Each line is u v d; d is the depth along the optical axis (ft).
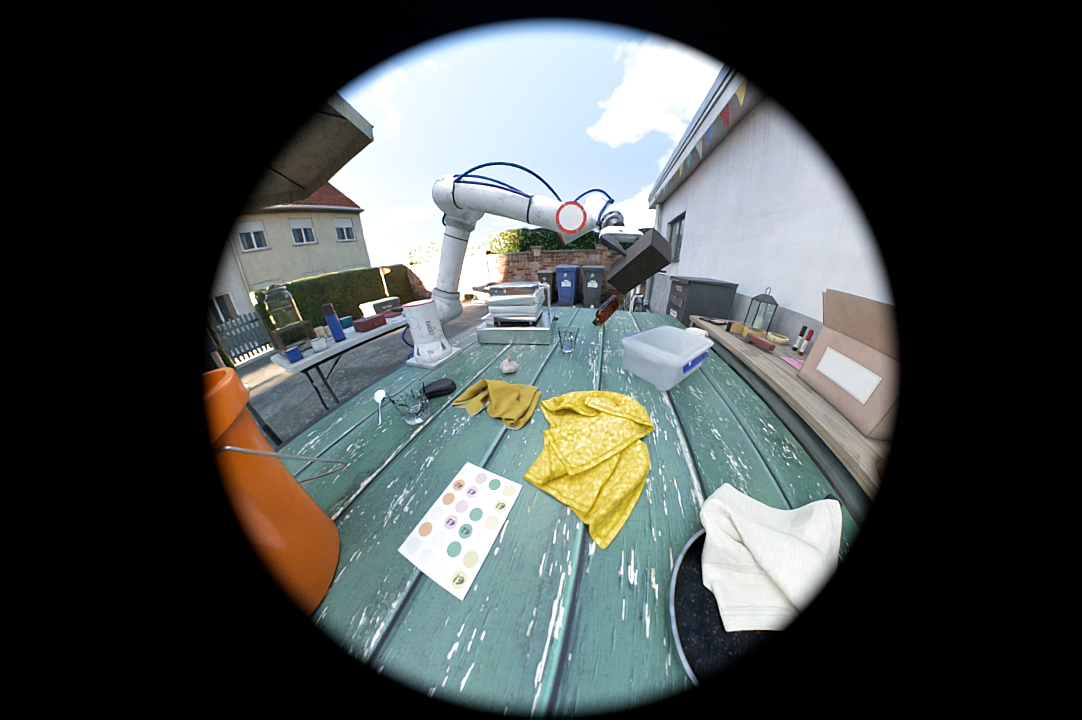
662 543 0.700
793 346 2.161
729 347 2.326
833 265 1.569
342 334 3.481
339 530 0.667
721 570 0.532
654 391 1.710
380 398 1.617
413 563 0.617
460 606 0.515
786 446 1.026
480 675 0.334
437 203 1.509
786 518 0.624
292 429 3.973
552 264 17.692
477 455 1.159
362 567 0.560
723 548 0.541
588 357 2.345
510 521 0.824
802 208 1.891
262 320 9.606
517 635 0.450
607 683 0.316
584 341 2.806
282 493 0.415
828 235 1.558
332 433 1.224
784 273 2.501
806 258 2.007
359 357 8.409
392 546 0.666
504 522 0.819
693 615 0.442
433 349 2.170
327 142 2.238
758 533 0.526
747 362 1.939
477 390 1.634
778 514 0.669
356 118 1.838
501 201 1.408
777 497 0.757
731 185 3.704
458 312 2.627
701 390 1.690
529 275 18.800
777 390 1.450
